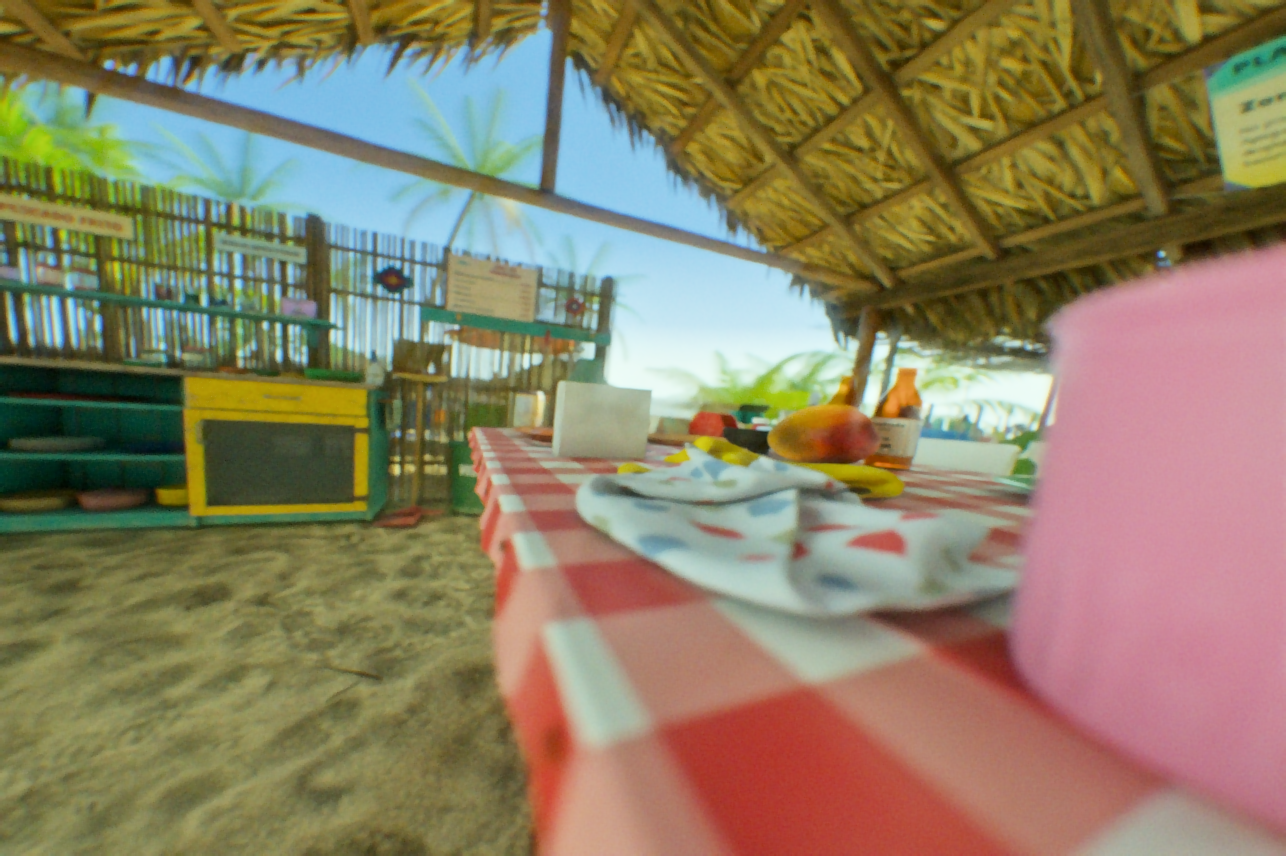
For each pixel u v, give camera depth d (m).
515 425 0.883
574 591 0.126
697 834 0.055
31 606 1.065
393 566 1.468
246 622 1.057
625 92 2.993
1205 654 0.064
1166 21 1.627
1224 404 0.062
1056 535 0.087
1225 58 1.641
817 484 0.227
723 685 0.086
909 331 3.763
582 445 0.482
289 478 1.795
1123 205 2.211
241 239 1.907
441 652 0.988
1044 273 2.573
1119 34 1.690
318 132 1.951
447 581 1.382
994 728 0.078
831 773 0.066
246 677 0.858
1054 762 0.071
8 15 1.819
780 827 0.057
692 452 0.273
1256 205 1.846
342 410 1.815
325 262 2.064
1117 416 0.075
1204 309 0.064
